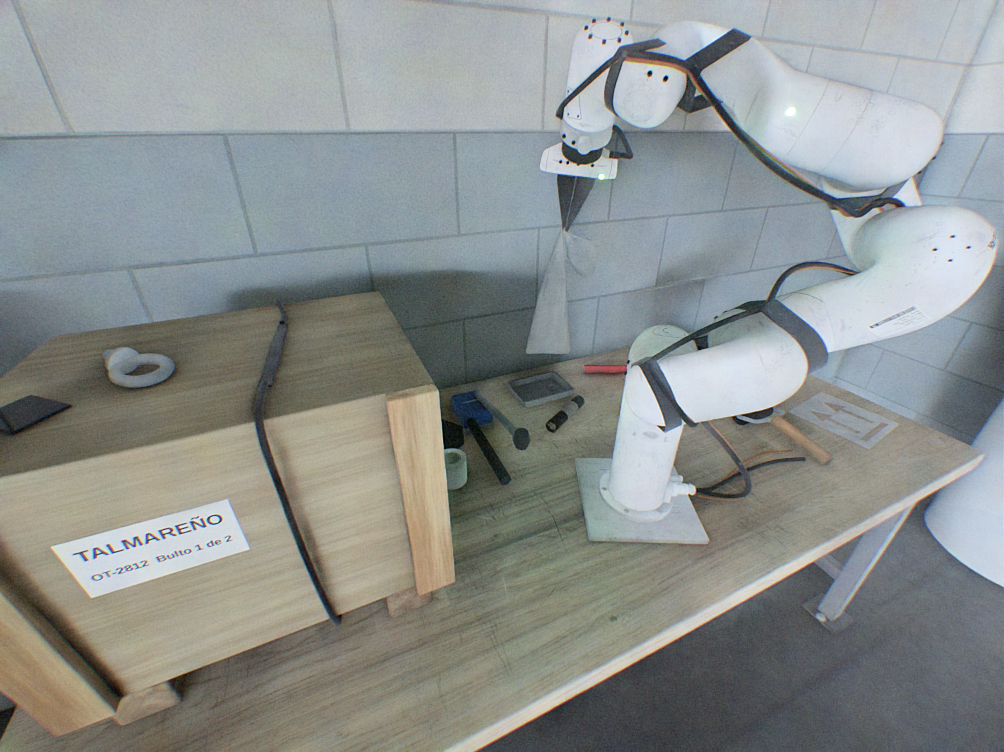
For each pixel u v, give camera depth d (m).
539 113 0.865
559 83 0.854
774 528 0.677
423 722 0.454
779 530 0.673
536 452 0.848
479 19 0.749
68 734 0.444
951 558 1.307
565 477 0.785
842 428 0.905
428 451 0.432
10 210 0.615
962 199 1.433
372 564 0.494
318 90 0.702
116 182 0.650
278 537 0.423
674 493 0.693
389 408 0.390
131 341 0.510
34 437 0.343
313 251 0.809
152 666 0.430
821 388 1.053
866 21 1.099
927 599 1.192
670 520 0.679
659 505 0.691
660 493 0.674
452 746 0.436
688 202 1.127
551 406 0.994
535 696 0.475
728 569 0.613
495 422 0.940
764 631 1.122
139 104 0.622
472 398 0.929
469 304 0.996
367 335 0.519
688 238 1.184
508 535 0.670
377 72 0.723
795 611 1.169
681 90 0.479
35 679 0.366
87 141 0.617
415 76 0.749
